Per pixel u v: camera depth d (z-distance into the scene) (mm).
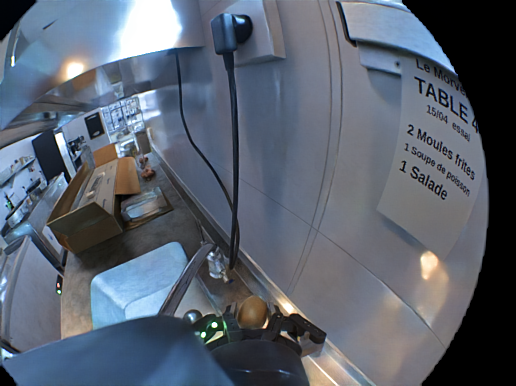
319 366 206
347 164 115
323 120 118
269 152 202
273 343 77
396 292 83
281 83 136
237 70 178
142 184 1036
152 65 331
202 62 233
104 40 122
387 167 80
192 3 140
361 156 99
